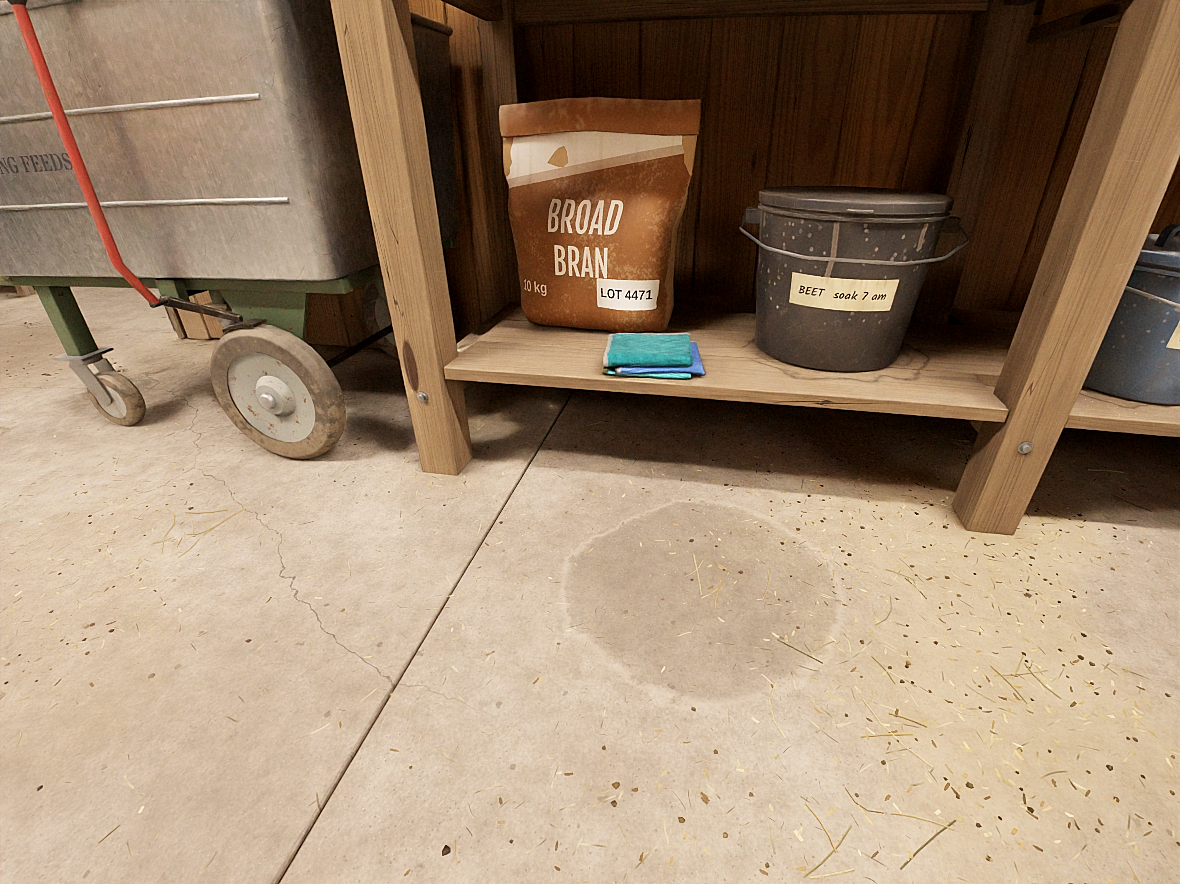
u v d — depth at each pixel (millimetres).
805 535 806
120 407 1103
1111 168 556
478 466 984
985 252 1108
